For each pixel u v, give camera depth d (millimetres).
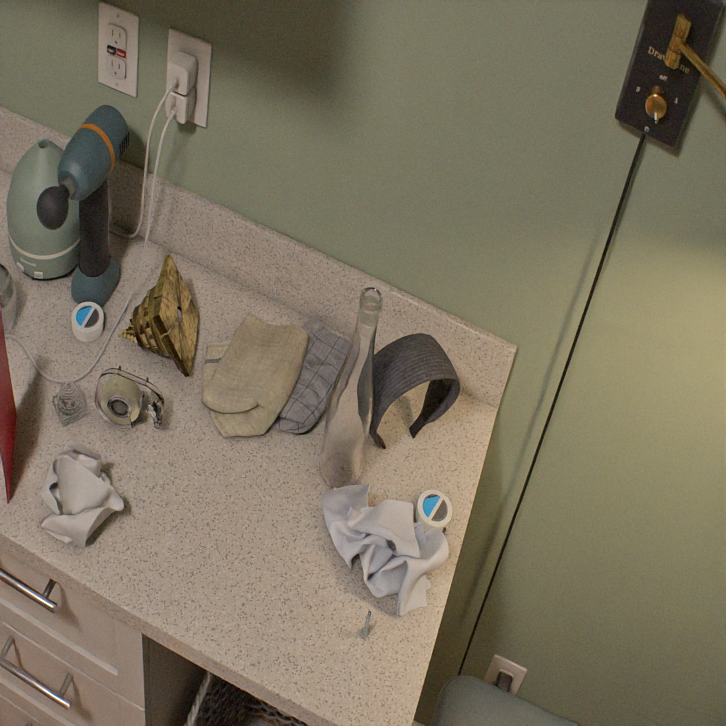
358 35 1232
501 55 1178
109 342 1412
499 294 1378
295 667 1183
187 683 1624
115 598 1187
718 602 1554
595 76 1147
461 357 1446
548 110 1196
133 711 1395
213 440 1350
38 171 1362
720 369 1308
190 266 1526
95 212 1355
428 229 1361
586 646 1730
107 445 1311
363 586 1265
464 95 1227
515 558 1665
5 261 1462
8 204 1397
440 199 1327
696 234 1211
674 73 1078
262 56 1299
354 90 1280
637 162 1189
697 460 1409
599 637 1704
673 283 1263
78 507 1214
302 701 1159
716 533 1473
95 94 1433
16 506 1229
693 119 1128
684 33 1013
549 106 1192
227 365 1408
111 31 1347
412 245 1385
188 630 1183
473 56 1192
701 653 1636
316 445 1378
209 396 1362
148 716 1409
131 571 1213
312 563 1271
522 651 1801
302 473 1347
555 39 1140
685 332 1297
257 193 1431
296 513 1309
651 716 1782
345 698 1172
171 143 1435
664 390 1363
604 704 1808
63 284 1457
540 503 1573
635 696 1764
